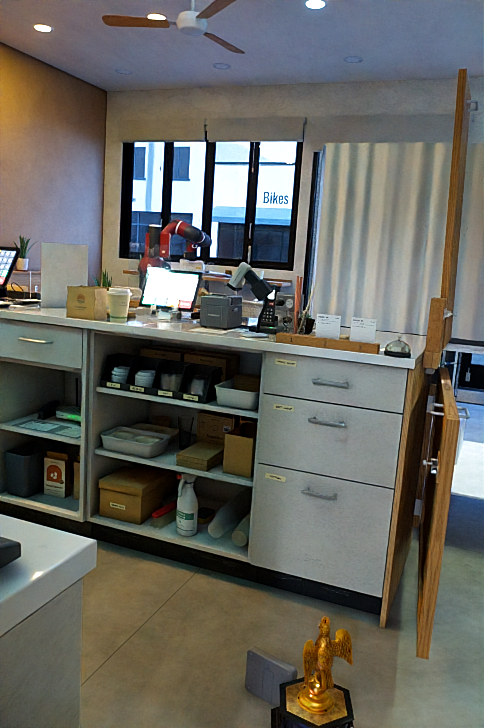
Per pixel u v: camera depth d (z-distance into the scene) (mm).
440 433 2077
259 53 5759
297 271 6936
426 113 6219
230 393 2233
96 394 2445
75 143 7105
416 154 2570
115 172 7631
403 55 5538
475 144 2488
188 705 1659
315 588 2230
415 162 2576
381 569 2054
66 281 2724
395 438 1979
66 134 6942
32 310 2554
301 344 2048
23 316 2447
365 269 2727
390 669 1866
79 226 7364
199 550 2391
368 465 2024
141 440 2511
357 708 1691
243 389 2372
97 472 2519
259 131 6814
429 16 4639
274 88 6759
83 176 7315
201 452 2383
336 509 2086
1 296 2826
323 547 2122
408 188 2604
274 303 2339
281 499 2156
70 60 6361
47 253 2647
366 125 6384
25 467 2618
